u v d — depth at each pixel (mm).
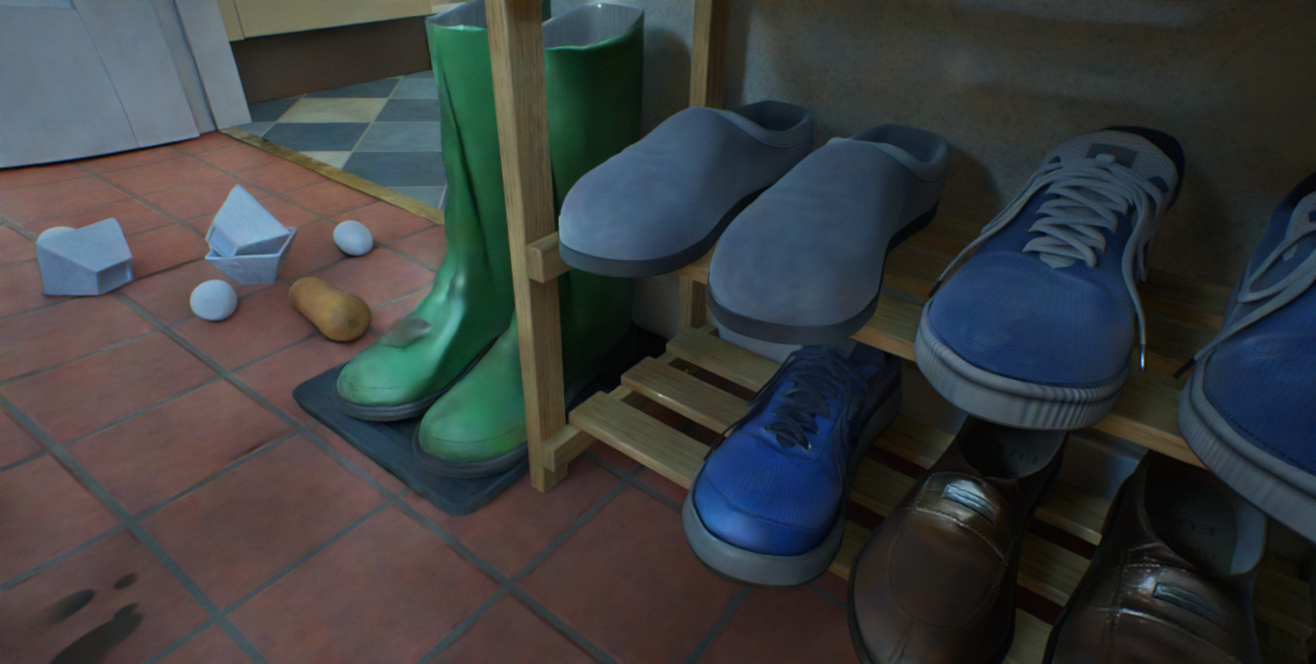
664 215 442
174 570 576
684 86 702
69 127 1296
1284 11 439
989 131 553
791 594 569
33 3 1233
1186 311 442
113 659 516
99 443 698
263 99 1691
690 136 483
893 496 560
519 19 444
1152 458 544
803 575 468
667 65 704
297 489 651
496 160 710
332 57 1786
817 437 515
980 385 315
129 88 1336
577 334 730
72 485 652
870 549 481
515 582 571
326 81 1794
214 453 688
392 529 614
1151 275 471
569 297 707
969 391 319
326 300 827
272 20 1602
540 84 475
